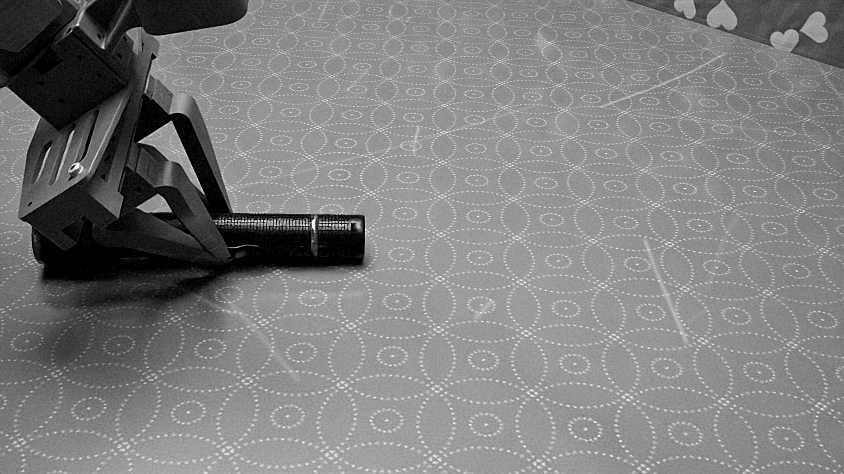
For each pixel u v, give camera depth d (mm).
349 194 601
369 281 522
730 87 759
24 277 516
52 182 426
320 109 703
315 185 609
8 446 412
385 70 768
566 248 556
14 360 459
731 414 442
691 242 565
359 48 805
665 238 568
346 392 447
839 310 513
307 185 608
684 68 789
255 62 773
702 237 570
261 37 819
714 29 867
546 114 707
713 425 436
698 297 519
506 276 530
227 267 529
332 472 405
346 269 531
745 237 572
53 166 432
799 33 813
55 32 434
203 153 513
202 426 425
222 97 715
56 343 471
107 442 416
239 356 466
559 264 542
